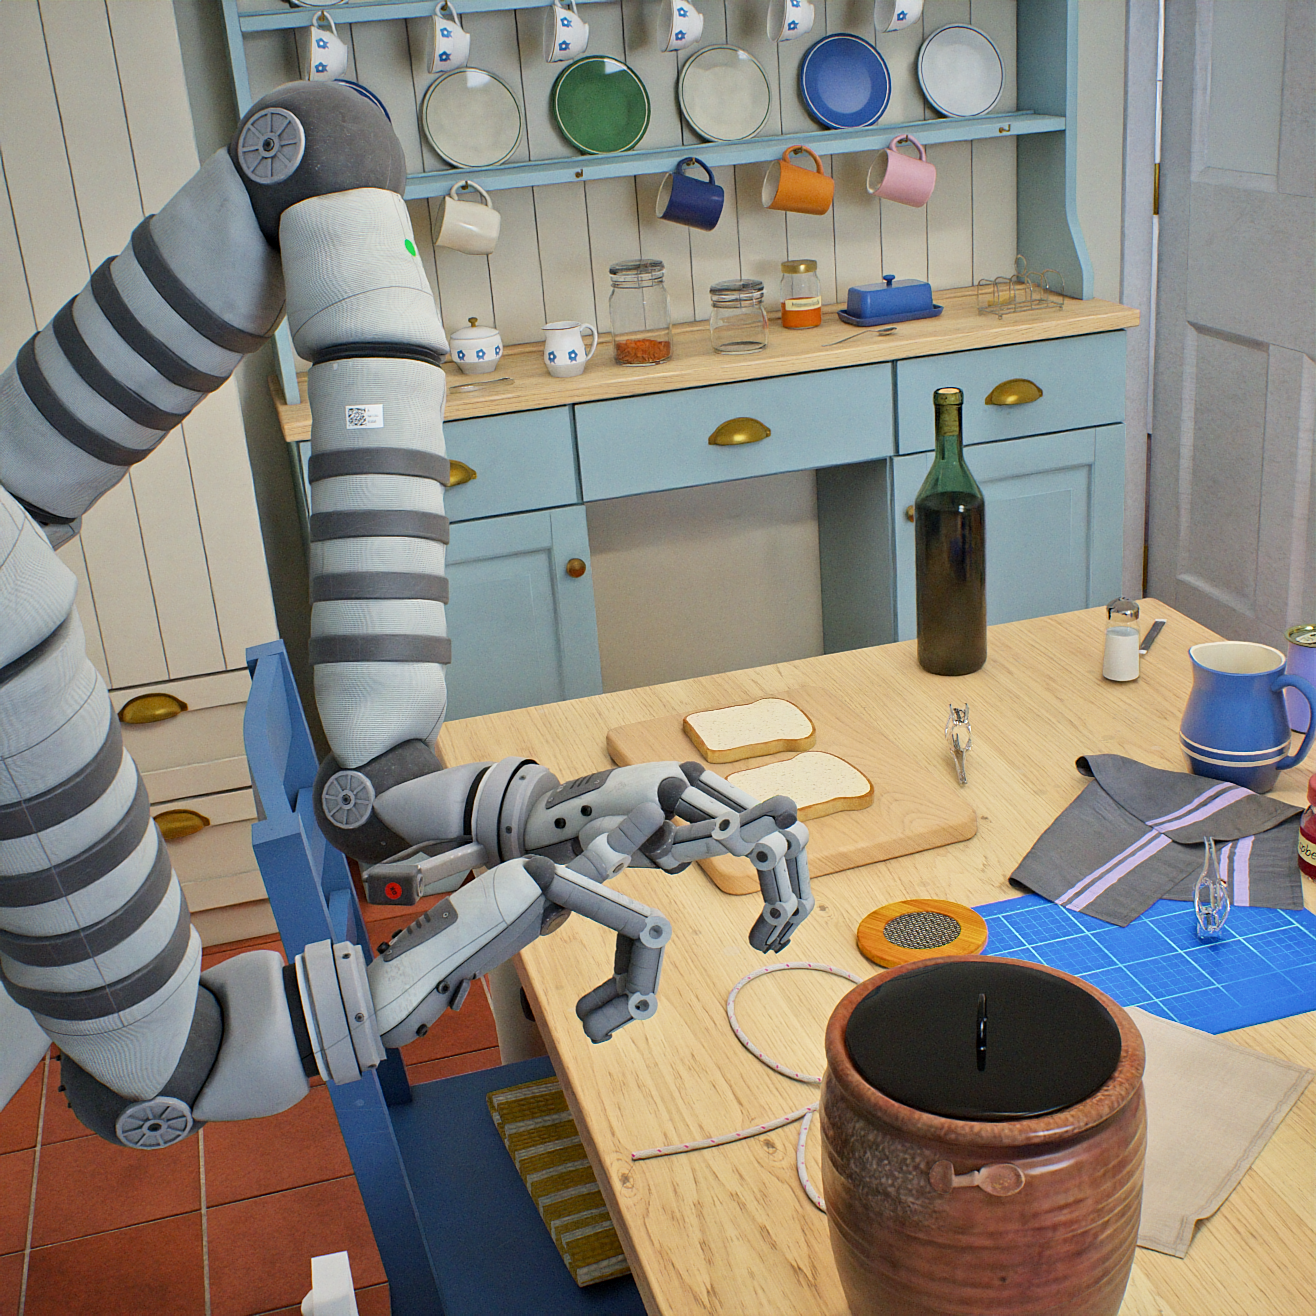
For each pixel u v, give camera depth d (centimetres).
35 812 62.4
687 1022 124.2
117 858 66.1
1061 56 304.3
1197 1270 97.0
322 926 120.5
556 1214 150.6
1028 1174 79.0
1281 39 297.0
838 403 291.9
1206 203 323.6
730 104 306.2
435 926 78.6
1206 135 322.4
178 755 277.4
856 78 311.6
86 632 265.8
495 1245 149.9
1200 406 339.6
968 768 159.7
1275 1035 117.2
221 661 273.2
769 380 287.1
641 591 336.8
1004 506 307.3
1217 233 321.9
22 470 103.9
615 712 178.5
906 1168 80.5
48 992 68.8
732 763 159.6
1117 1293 84.9
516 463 280.3
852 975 127.5
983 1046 84.0
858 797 148.3
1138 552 364.3
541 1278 145.6
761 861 86.4
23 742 60.7
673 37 277.8
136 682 270.6
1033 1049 83.7
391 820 93.6
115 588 264.7
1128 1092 80.7
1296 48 290.8
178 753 277.3
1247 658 152.3
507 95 296.7
